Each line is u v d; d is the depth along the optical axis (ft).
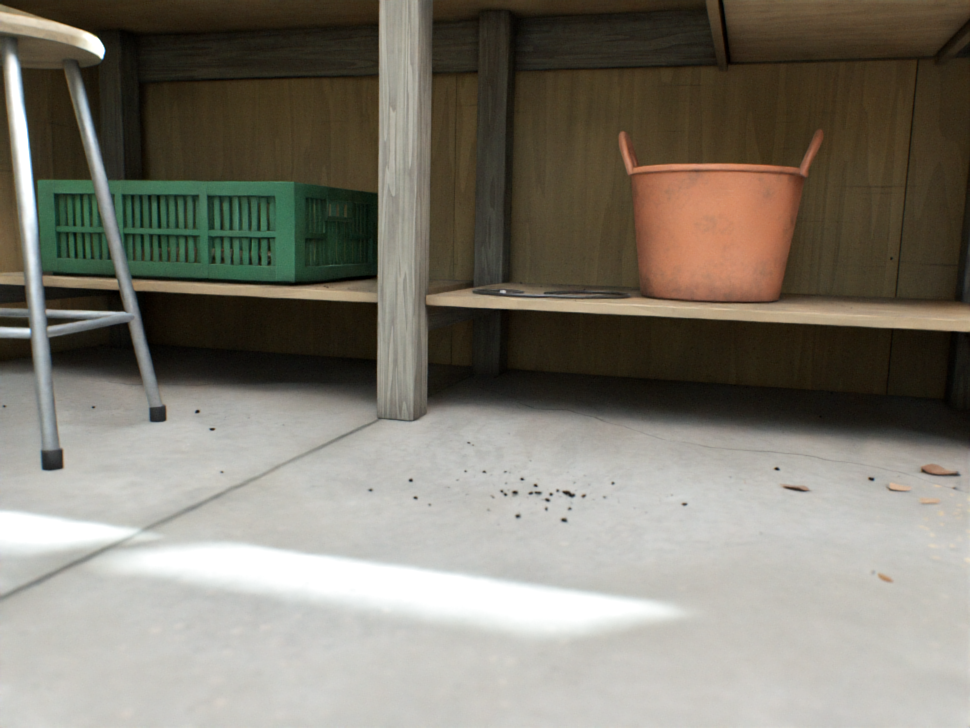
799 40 5.370
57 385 5.884
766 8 4.658
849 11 4.676
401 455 4.252
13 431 4.545
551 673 2.160
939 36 5.179
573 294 5.469
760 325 6.510
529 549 3.015
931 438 4.929
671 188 4.982
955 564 2.974
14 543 2.949
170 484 3.674
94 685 2.050
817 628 2.451
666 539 3.151
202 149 7.657
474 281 6.689
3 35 3.826
